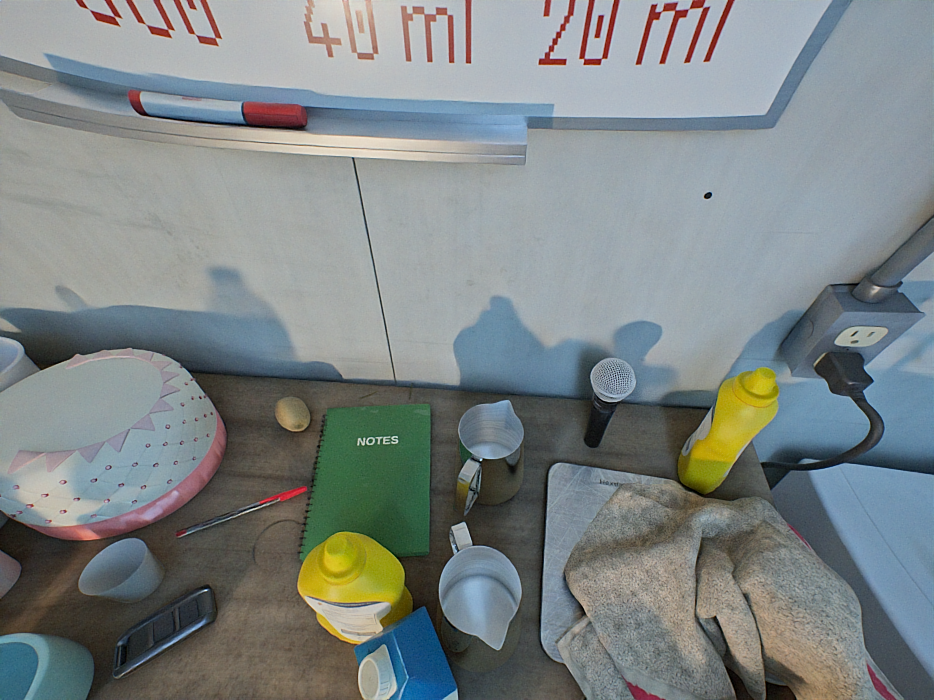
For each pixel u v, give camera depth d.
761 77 0.410
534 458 0.681
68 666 0.499
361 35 0.410
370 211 0.548
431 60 0.417
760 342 0.637
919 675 0.607
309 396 0.754
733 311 0.604
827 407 0.717
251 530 0.621
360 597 0.433
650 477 0.643
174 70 0.449
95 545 0.619
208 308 0.689
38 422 0.572
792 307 0.592
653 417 0.725
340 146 0.422
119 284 0.672
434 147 0.414
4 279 0.688
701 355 0.664
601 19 0.388
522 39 0.400
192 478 0.634
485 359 0.712
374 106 0.448
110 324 0.735
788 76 0.410
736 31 0.390
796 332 0.607
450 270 0.597
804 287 0.570
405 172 0.510
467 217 0.541
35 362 0.817
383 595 0.444
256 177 0.532
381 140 0.414
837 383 0.559
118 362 0.629
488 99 0.434
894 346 0.625
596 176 0.494
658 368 0.691
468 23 0.396
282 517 0.631
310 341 0.720
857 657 0.454
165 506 0.622
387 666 0.409
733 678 0.526
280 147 0.429
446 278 0.607
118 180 0.556
